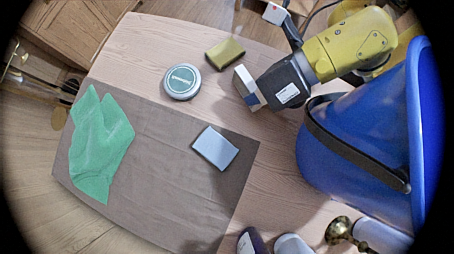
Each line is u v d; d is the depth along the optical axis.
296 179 0.318
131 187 0.314
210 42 0.367
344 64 0.170
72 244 0.186
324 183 0.228
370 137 0.126
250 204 0.311
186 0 1.392
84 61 1.058
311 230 0.299
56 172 0.315
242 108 0.342
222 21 1.343
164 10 1.372
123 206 0.307
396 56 0.288
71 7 0.721
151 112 0.339
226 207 0.310
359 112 0.152
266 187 0.316
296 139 0.330
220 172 0.321
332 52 0.169
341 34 0.156
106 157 0.287
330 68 0.181
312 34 1.335
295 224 0.303
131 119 0.337
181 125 0.335
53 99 1.211
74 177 0.306
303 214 0.306
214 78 0.352
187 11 1.366
